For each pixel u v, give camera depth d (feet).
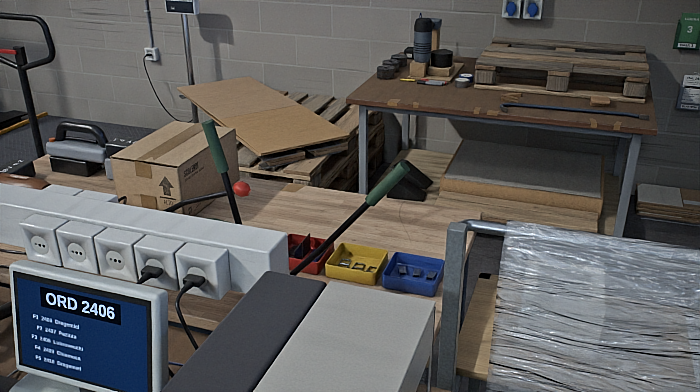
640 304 5.137
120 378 3.396
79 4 15.633
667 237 11.539
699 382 4.349
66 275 3.386
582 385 4.332
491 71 10.891
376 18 13.356
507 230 3.720
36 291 3.454
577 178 11.709
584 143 12.980
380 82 11.443
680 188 12.617
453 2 12.719
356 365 2.733
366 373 2.689
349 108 13.743
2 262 5.250
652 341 4.733
